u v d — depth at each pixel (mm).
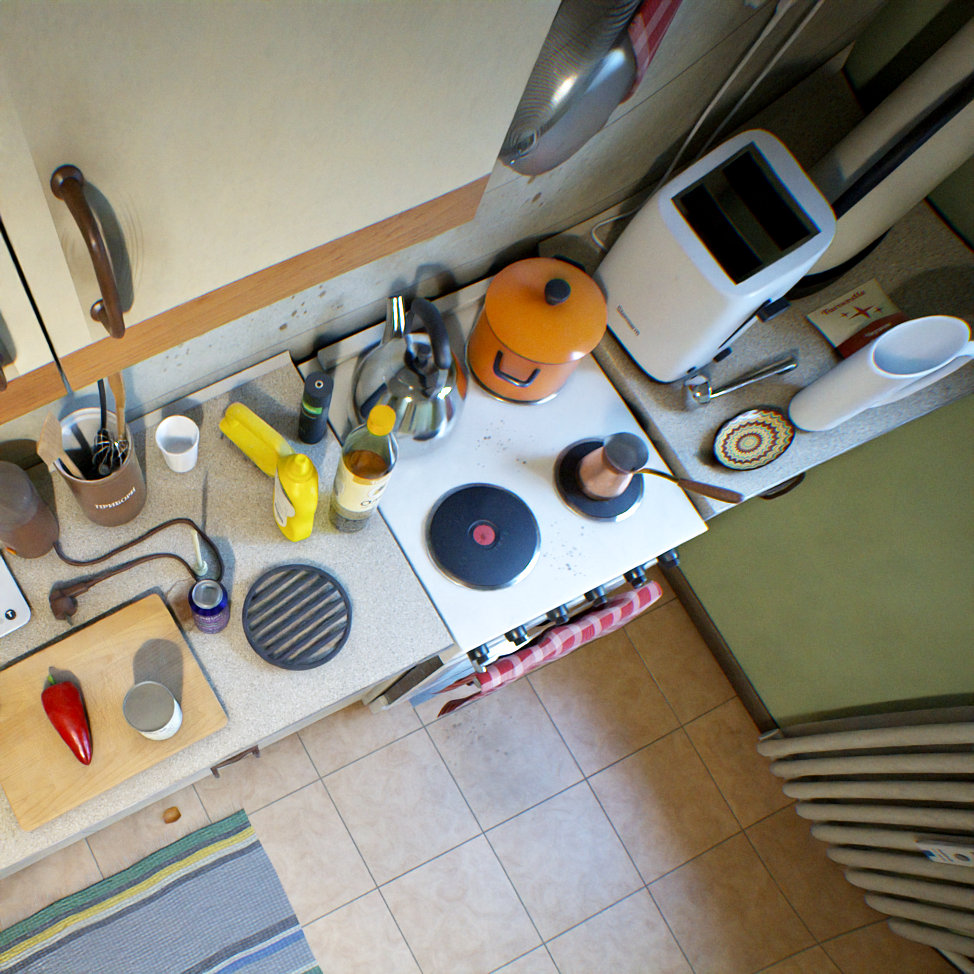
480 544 1149
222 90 393
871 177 1033
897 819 1495
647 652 1977
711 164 1040
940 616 1418
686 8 973
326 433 1176
